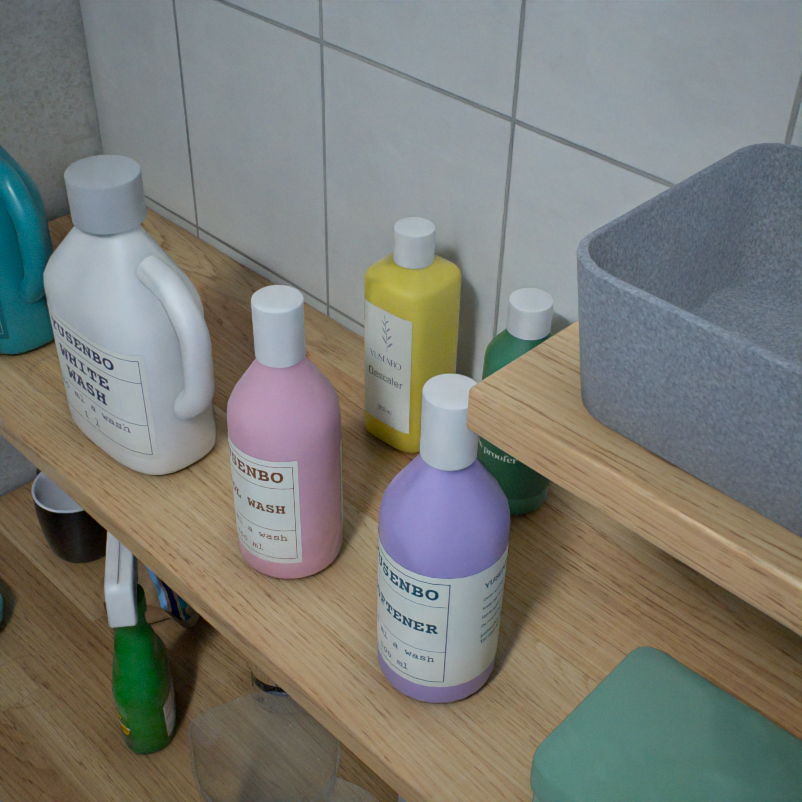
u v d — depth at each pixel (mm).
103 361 815
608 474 425
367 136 905
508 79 772
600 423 446
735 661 744
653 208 446
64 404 943
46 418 929
